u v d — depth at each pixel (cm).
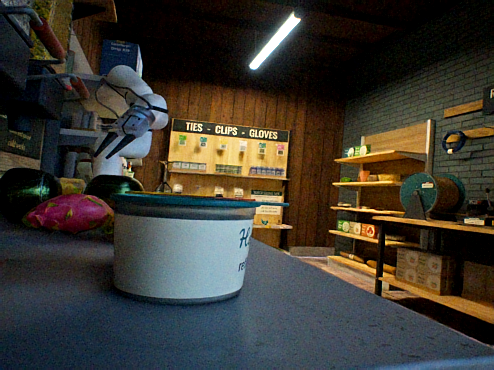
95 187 74.5
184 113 447.9
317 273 38.2
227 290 26.6
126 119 97.1
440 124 335.5
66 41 83.5
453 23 332.7
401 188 305.3
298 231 482.9
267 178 448.8
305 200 486.7
